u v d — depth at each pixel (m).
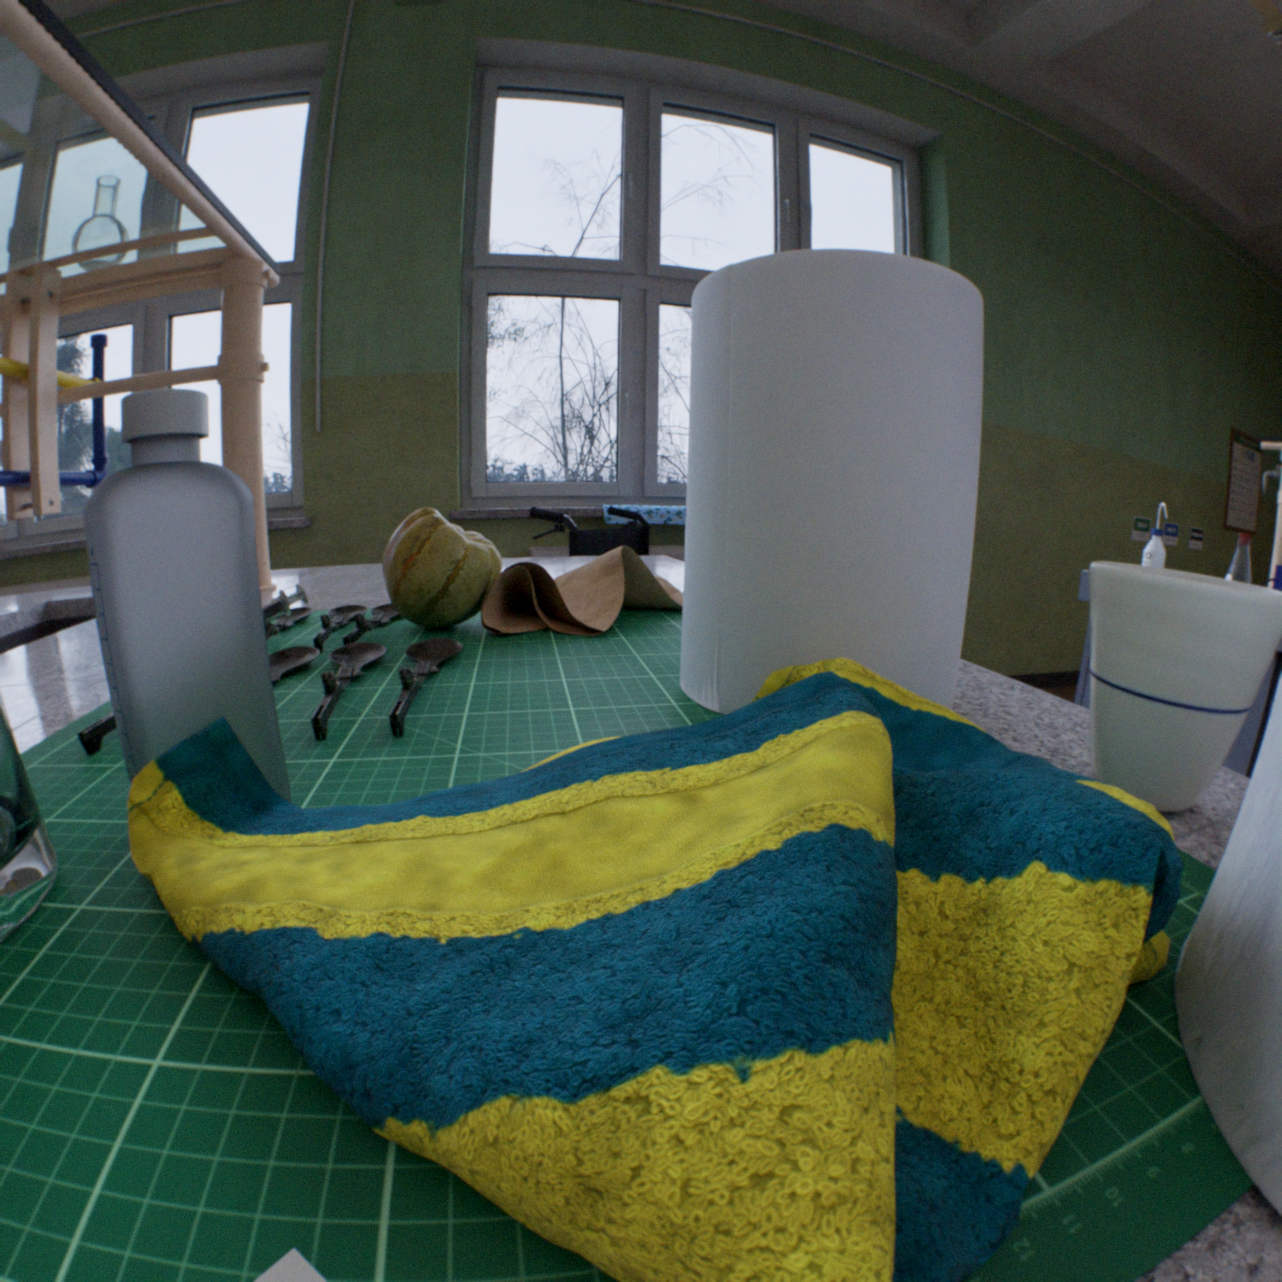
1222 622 0.149
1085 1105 0.082
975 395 0.238
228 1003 0.105
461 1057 0.079
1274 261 2.984
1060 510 3.134
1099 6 1.430
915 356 0.217
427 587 0.428
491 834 0.140
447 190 2.025
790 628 0.256
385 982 0.097
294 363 2.247
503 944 0.105
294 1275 0.055
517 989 0.092
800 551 0.246
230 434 0.659
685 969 0.085
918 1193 0.064
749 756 0.149
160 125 1.714
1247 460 3.494
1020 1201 0.060
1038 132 2.444
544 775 0.167
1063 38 1.733
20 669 0.357
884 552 0.238
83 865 0.141
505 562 1.020
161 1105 0.078
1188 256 2.899
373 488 2.310
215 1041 0.094
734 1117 0.061
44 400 0.533
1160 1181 0.063
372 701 0.298
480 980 0.096
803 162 2.461
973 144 2.404
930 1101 0.079
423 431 2.296
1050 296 2.750
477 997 0.091
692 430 0.284
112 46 1.360
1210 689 0.158
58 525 2.130
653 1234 0.054
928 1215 0.060
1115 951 0.077
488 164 2.180
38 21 0.158
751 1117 0.061
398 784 0.210
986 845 0.107
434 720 0.274
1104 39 1.797
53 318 0.516
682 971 0.085
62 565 2.028
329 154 1.840
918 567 0.242
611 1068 0.071
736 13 1.985
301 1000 0.091
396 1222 0.068
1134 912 0.078
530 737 0.257
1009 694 0.334
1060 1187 0.068
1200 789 0.175
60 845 0.148
